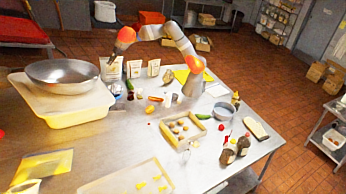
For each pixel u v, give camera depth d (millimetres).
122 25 5209
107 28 5060
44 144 1641
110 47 4502
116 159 1672
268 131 2457
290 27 7370
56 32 4207
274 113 4428
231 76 5092
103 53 4269
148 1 5741
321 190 3245
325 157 3850
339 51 6394
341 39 6289
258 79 5394
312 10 6884
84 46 4265
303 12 6975
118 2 5336
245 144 1973
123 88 2298
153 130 1982
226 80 4877
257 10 8186
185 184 1673
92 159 1626
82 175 1530
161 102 2301
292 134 4068
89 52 4163
